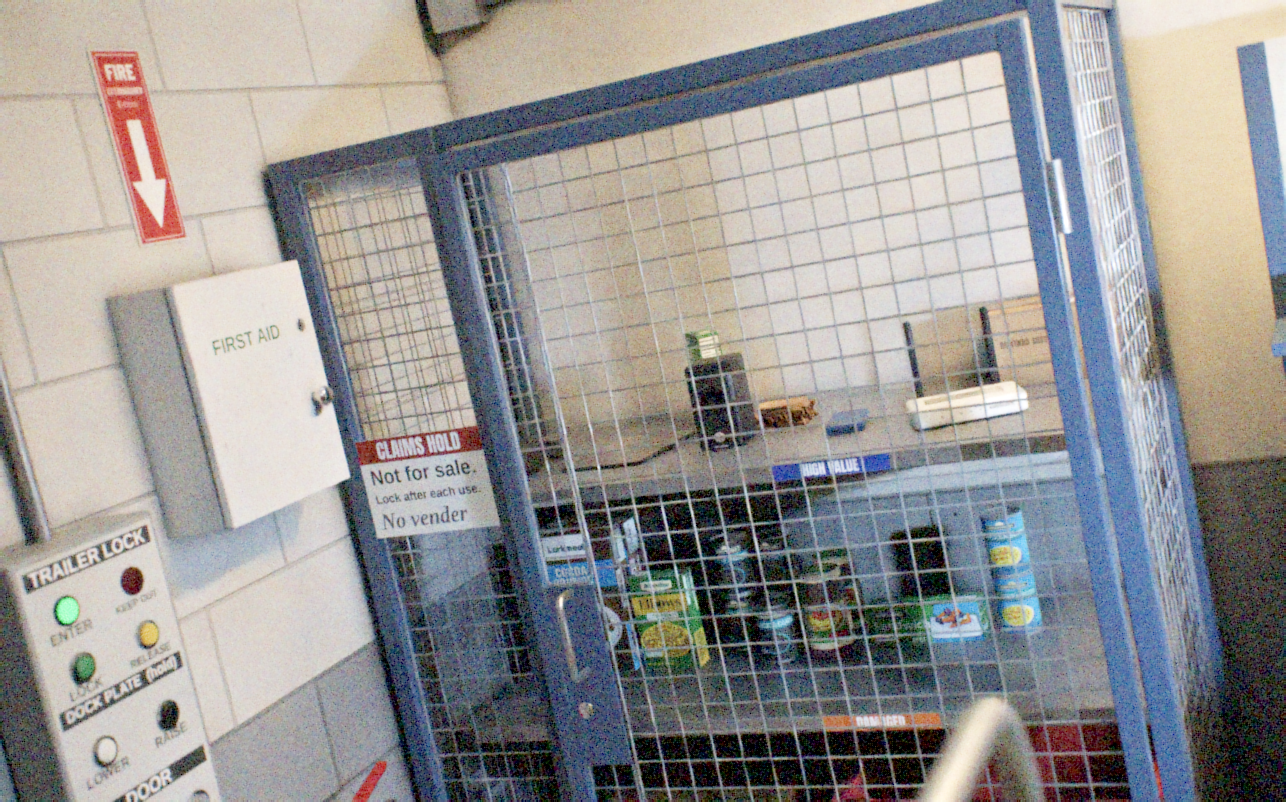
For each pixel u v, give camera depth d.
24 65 2.203
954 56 2.083
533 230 3.210
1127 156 2.659
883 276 2.924
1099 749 2.797
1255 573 2.767
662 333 3.139
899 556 3.033
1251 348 2.688
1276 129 2.340
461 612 3.014
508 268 3.240
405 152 2.510
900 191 2.876
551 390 2.468
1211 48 2.613
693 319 3.104
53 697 1.986
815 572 2.784
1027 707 2.388
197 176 2.492
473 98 3.201
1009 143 2.778
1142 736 2.179
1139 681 2.403
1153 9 2.636
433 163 2.448
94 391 2.234
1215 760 2.671
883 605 2.316
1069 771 2.825
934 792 0.862
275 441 2.380
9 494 2.077
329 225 2.791
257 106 2.653
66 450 2.173
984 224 2.826
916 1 2.792
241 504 2.292
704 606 3.236
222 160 2.552
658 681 2.867
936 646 2.744
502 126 2.428
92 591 2.064
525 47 3.127
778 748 3.236
